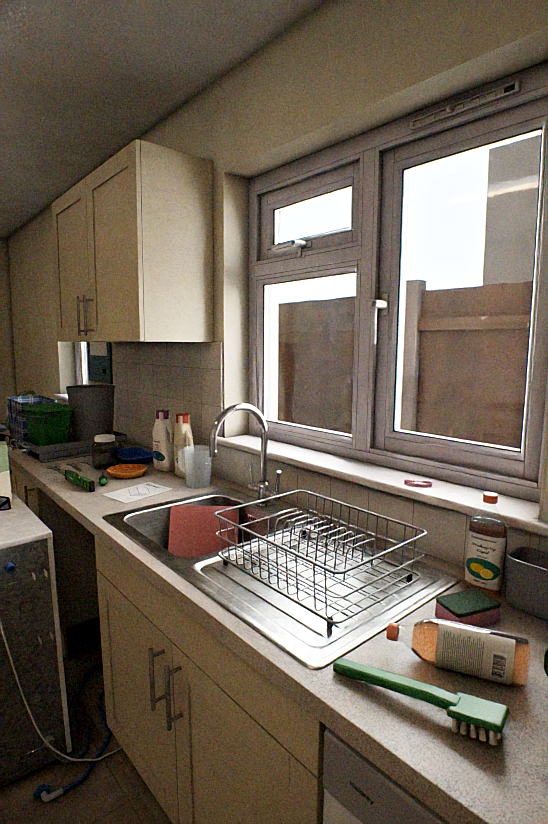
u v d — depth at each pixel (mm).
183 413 1965
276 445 1774
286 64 1485
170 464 2025
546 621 925
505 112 1134
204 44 1546
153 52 1588
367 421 1518
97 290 2002
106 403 2379
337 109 1348
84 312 2010
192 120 1912
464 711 646
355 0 1265
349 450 1586
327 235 1602
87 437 2357
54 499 1741
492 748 625
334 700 717
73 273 2211
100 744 1692
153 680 1167
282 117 1519
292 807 836
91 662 2147
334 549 1209
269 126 1569
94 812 1431
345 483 1439
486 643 744
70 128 2161
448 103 1219
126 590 1339
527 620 930
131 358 2512
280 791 871
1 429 3214
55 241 2356
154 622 1213
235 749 980
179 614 1102
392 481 1311
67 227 2227
